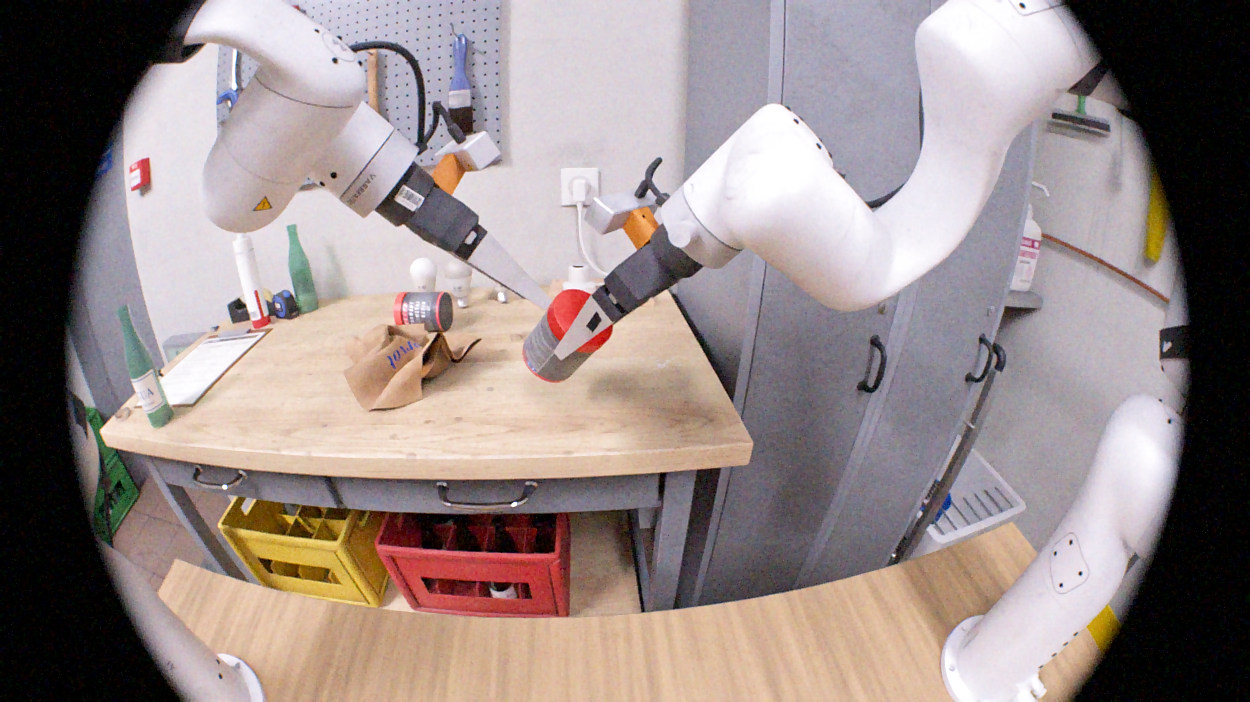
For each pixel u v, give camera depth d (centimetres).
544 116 85.0
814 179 21.2
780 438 74.1
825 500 84.5
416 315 73.6
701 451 50.7
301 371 63.2
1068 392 90.2
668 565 70.4
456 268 81.8
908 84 47.0
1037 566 22.0
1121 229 63.2
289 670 26.3
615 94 84.3
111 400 107.9
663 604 76.8
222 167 16.8
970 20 12.9
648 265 36.6
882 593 37.8
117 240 83.2
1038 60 11.4
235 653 25.2
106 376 104.4
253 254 73.5
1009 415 116.6
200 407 50.9
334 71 16.8
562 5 73.4
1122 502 14.3
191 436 44.2
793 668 31.7
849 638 33.7
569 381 63.1
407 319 73.8
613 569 105.4
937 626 32.7
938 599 35.6
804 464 78.2
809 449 76.4
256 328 78.5
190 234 80.4
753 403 69.6
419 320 74.0
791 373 67.7
